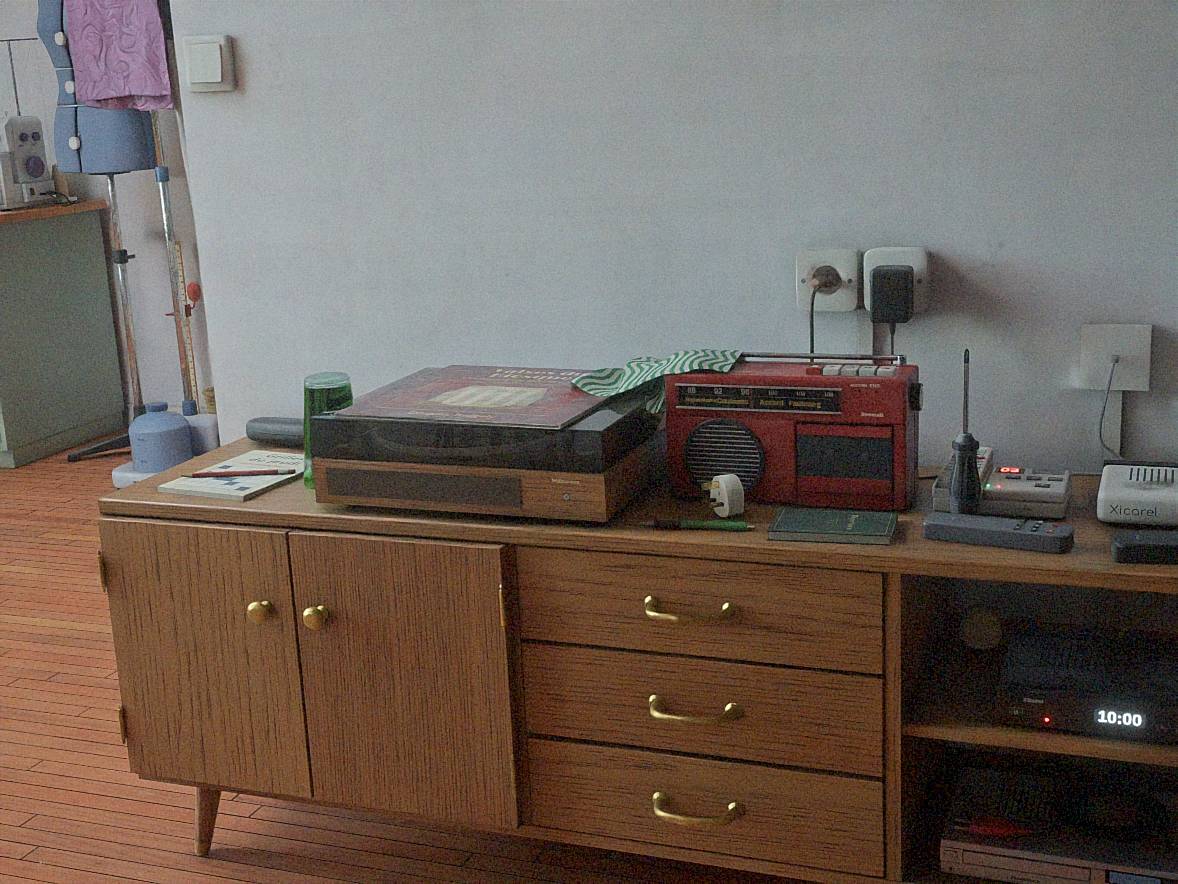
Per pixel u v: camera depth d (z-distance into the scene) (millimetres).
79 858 2199
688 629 1769
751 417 1833
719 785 1804
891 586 1667
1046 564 1597
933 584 1899
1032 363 1939
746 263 2044
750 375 1824
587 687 1838
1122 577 1567
